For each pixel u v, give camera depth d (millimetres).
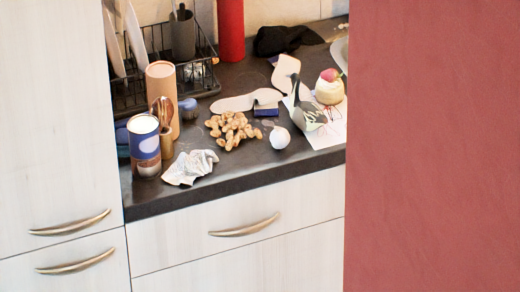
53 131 2083
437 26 612
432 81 632
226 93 2599
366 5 712
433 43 621
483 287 613
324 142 2406
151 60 2742
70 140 2107
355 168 789
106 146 2146
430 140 649
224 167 2337
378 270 780
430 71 632
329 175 2413
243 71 2686
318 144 2400
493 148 571
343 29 2857
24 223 2155
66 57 2021
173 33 2660
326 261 2534
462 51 587
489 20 551
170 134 2346
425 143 657
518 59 529
